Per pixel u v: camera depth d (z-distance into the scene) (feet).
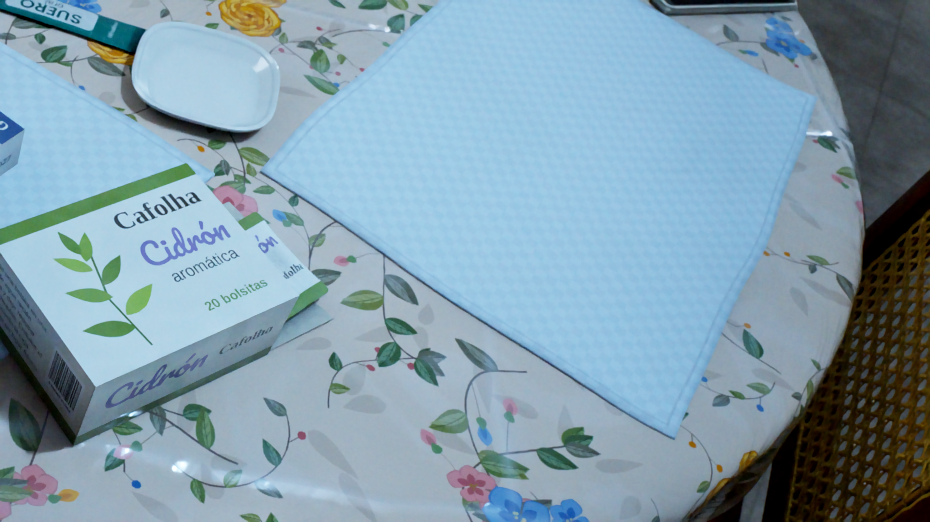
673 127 3.023
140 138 2.618
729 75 3.232
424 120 2.847
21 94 2.643
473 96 2.946
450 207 2.660
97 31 2.820
